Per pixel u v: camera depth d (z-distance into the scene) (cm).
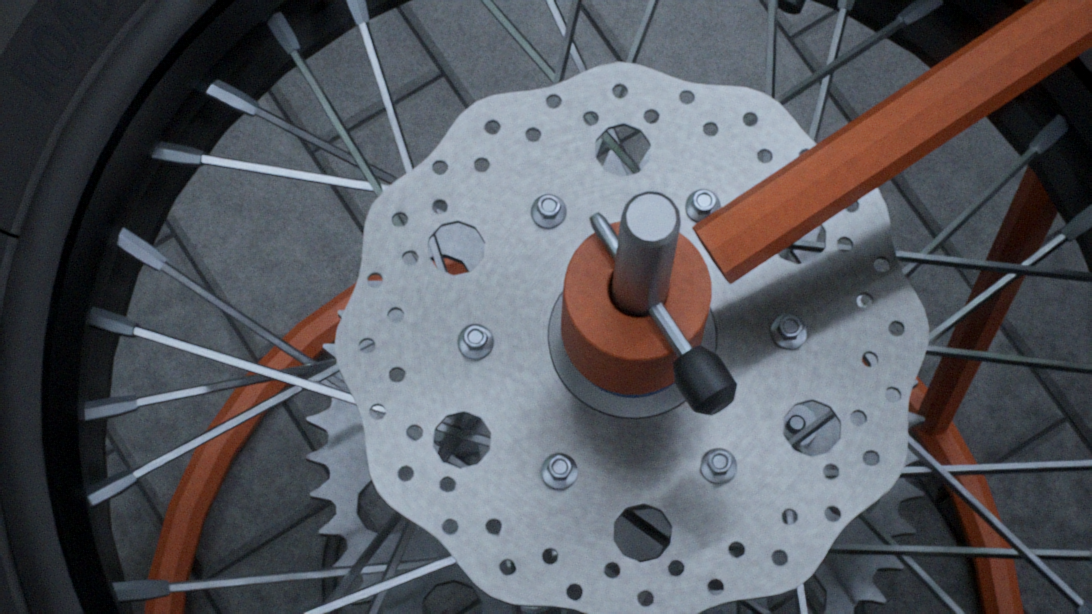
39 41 103.2
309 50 113.3
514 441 95.9
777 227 92.3
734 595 94.3
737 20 169.3
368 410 96.1
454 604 157.6
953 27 110.1
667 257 86.1
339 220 164.9
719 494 95.4
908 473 100.4
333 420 111.1
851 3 110.1
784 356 97.0
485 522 95.0
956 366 143.8
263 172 105.2
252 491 159.6
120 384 161.5
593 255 91.8
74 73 104.5
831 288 97.9
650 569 94.5
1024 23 92.4
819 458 95.9
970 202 165.9
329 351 112.0
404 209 98.5
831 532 95.1
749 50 168.7
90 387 107.7
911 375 96.9
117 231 105.6
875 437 96.2
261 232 164.5
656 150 99.4
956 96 92.1
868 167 92.2
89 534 101.0
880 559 109.7
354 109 167.1
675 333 90.4
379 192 103.4
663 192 98.9
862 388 96.7
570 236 98.3
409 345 96.9
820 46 168.9
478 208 98.6
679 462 95.7
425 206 98.6
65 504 100.7
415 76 167.9
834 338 97.3
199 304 163.1
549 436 96.0
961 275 165.0
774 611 158.2
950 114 92.2
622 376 92.8
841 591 109.2
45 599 98.1
